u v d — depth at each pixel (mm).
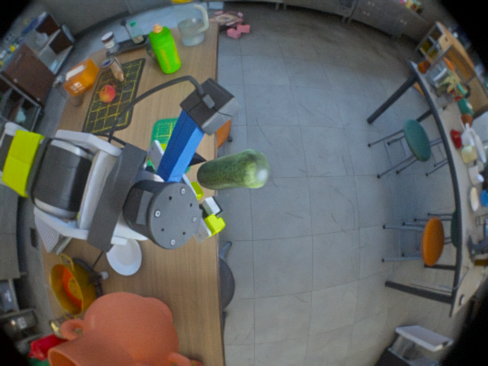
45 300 1021
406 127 883
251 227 1225
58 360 106
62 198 115
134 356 196
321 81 1490
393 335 947
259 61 1536
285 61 1541
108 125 554
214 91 168
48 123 1470
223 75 1495
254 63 1529
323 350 988
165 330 277
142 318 262
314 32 1689
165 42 460
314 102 1433
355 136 1367
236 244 1202
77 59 1718
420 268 1090
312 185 1281
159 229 137
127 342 207
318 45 1623
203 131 184
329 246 1186
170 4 1913
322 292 1113
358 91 1479
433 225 732
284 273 1154
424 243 720
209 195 502
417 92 1517
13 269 849
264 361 988
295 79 1487
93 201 126
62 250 451
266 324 1070
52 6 997
